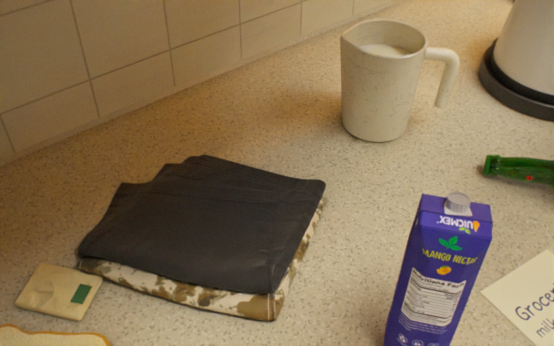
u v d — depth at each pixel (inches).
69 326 18.85
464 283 14.81
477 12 35.97
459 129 26.92
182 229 21.27
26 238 21.73
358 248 21.48
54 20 22.95
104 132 26.63
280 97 28.78
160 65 27.73
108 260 20.42
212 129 26.83
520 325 18.87
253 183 23.47
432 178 24.37
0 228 22.09
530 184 24.10
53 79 24.42
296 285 20.20
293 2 31.09
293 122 27.25
